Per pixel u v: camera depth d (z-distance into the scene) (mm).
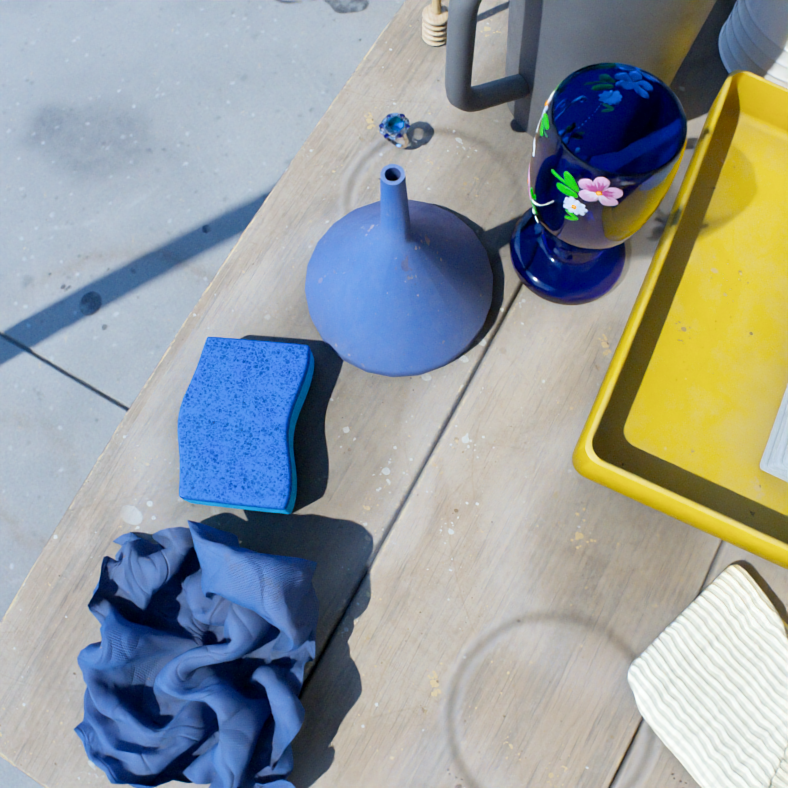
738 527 414
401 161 531
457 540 460
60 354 1413
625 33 401
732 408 474
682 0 377
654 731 427
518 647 442
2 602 1287
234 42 1606
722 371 481
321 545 460
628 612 446
